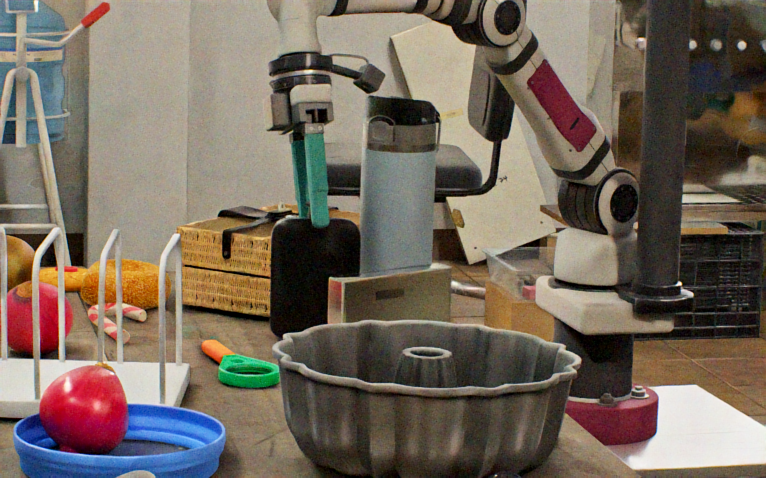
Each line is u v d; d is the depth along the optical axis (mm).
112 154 6701
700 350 5940
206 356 2341
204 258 2545
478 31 2586
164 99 6706
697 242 6020
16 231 6809
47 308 2293
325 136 6967
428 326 2063
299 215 2430
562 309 2745
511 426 1852
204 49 6836
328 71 2425
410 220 2431
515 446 1859
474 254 7031
